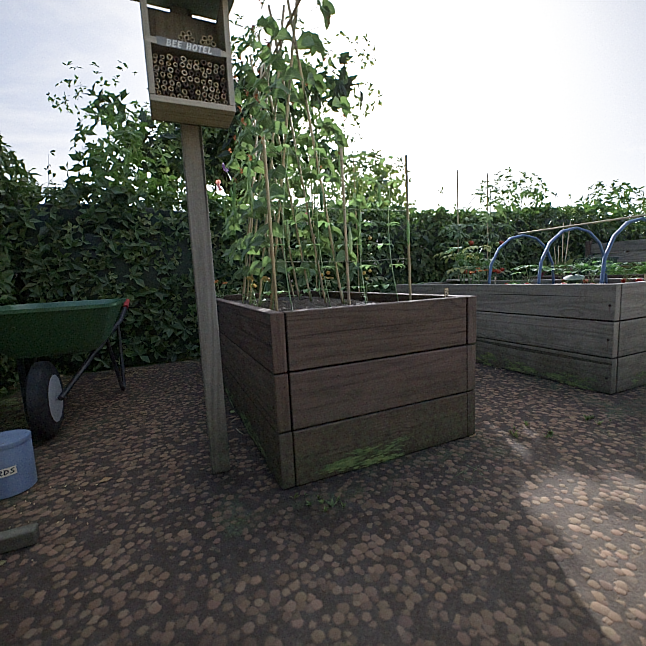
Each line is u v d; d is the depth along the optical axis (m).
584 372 1.894
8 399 2.193
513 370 2.286
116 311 2.057
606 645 0.615
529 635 0.638
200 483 1.173
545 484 1.080
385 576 0.777
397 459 1.266
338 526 0.940
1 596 0.772
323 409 1.137
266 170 1.256
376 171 4.298
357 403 1.186
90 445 1.495
